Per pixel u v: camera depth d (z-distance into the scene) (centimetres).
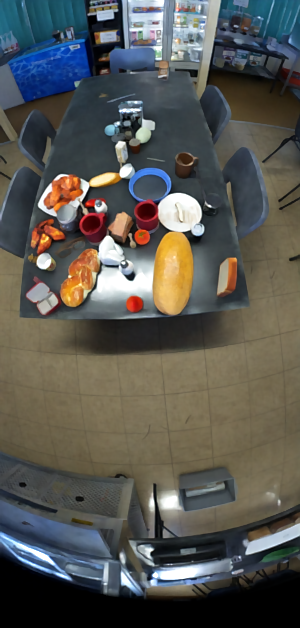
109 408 113.9
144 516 72.1
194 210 86.0
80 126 105.4
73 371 121.7
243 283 76.7
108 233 80.4
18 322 130.1
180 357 130.9
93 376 121.9
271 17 175.4
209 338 136.5
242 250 162.0
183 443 106.2
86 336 132.0
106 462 95.4
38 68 185.6
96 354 127.9
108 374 123.4
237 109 236.2
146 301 72.6
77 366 123.4
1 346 120.9
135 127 101.7
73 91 243.1
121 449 101.5
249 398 120.3
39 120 108.8
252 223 83.8
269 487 84.6
